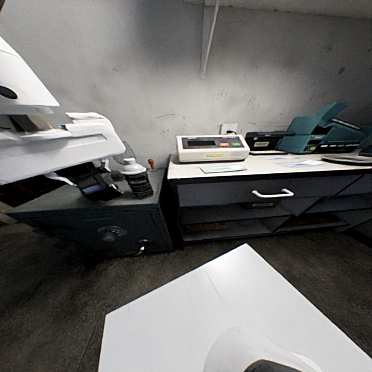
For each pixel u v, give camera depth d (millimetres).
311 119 475
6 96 100
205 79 454
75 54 377
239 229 745
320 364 135
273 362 96
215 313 176
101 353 145
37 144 144
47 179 1715
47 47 362
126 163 284
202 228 712
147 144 613
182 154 367
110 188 212
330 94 537
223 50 405
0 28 330
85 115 172
